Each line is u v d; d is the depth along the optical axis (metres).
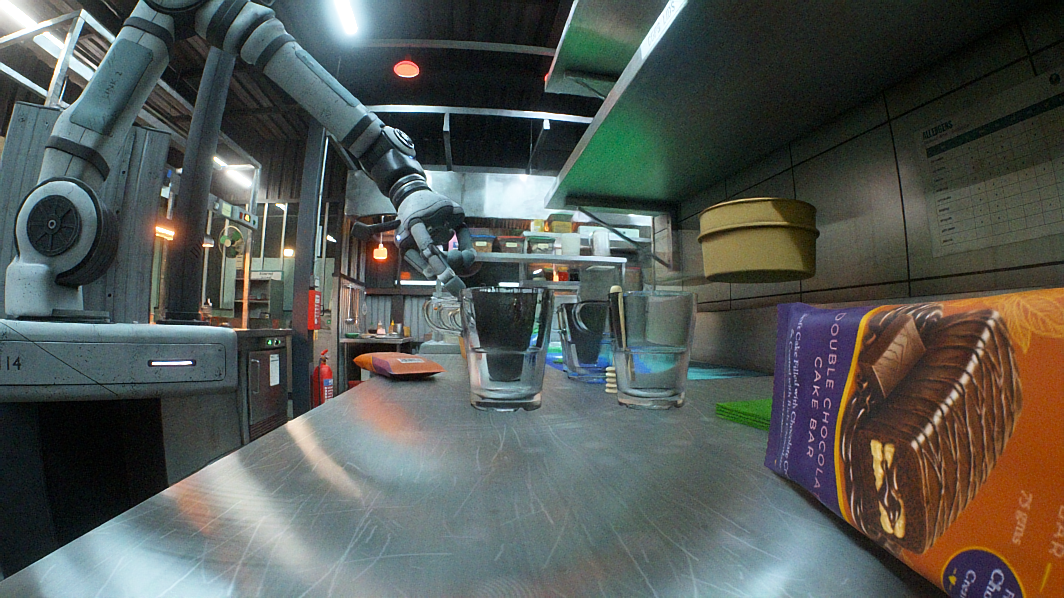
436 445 0.236
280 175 5.459
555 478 0.187
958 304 0.074
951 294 0.336
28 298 0.276
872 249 0.474
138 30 0.359
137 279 0.491
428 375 0.557
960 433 0.066
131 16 0.351
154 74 0.397
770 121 0.558
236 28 0.448
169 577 0.077
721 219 0.443
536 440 0.254
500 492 0.169
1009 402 0.054
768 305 0.695
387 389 0.439
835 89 0.446
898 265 0.433
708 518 0.139
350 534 0.122
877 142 0.451
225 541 0.103
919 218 0.399
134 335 0.354
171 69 3.200
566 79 1.009
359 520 0.133
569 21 0.816
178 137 1.810
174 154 5.144
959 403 0.068
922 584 0.076
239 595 0.079
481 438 0.256
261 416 2.511
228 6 0.435
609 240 3.188
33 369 0.258
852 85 0.430
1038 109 0.235
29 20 1.361
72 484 0.381
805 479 0.133
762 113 0.538
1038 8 0.205
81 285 0.382
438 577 0.103
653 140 0.660
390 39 3.183
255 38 0.465
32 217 0.282
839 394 0.119
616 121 0.601
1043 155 0.239
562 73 1.015
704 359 0.845
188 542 0.097
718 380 0.536
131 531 0.092
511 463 0.208
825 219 0.558
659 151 0.704
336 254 4.400
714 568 0.105
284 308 5.519
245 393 2.344
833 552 0.103
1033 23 0.216
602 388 0.481
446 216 0.570
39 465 0.345
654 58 0.437
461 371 0.648
